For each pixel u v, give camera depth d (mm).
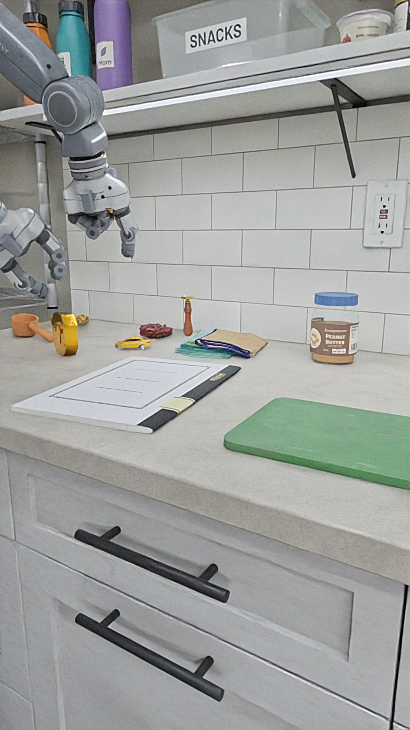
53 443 559
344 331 855
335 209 950
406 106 853
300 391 729
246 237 1059
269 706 504
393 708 447
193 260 1140
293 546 420
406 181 872
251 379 789
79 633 665
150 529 553
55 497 632
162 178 1139
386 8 848
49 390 714
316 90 826
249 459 510
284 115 975
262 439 534
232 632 509
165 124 1081
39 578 674
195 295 1157
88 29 1174
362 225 930
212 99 880
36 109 986
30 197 1389
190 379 760
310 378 794
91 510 600
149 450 532
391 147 878
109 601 605
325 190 953
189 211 1119
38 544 659
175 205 1135
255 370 841
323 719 471
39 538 655
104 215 825
